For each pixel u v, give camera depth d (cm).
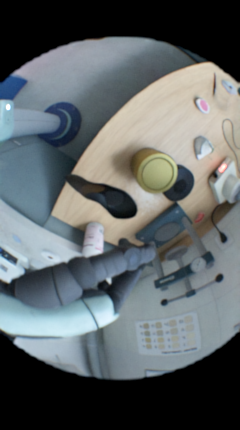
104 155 24.9
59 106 54.9
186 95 13.2
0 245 29.1
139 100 16.2
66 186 29.0
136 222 40.3
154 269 55.3
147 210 37.0
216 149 22.8
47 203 38.8
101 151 24.1
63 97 51.7
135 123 20.2
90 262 5.5
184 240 50.7
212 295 22.8
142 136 22.3
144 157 19.1
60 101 53.9
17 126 21.9
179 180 27.1
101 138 22.1
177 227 39.6
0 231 26.0
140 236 41.6
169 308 34.4
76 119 67.1
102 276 5.4
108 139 22.4
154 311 38.7
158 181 22.2
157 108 17.4
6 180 26.6
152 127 20.8
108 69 35.8
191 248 46.5
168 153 25.1
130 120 19.7
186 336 14.5
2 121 10.5
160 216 37.8
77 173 27.1
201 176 29.5
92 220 38.0
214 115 15.0
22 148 43.2
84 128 77.1
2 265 24.9
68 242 33.6
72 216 36.2
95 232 34.5
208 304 21.2
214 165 26.6
